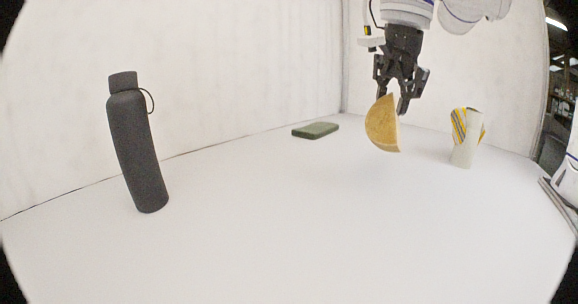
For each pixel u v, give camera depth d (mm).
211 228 253
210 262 194
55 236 136
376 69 341
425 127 883
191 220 265
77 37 204
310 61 879
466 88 653
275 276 183
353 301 146
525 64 343
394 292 146
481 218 213
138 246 193
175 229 241
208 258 200
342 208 301
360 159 493
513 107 465
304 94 914
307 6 759
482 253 149
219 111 601
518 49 347
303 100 919
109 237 191
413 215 263
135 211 264
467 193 293
